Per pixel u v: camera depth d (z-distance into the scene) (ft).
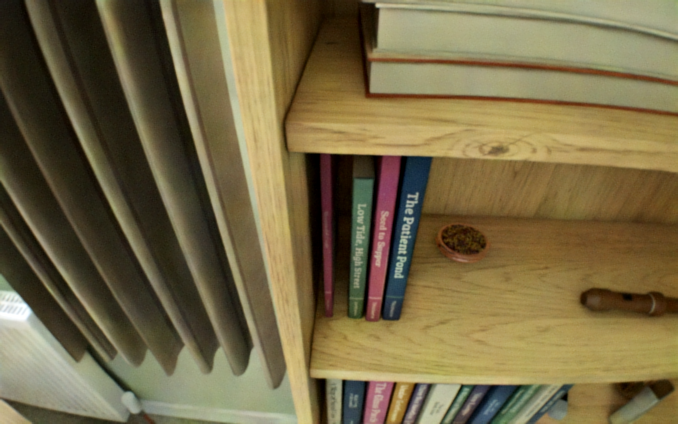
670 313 1.315
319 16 1.124
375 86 0.702
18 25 0.687
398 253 1.126
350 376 1.237
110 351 1.536
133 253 1.220
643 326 1.322
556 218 1.815
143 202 1.007
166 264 1.144
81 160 0.950
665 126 0.657
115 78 0.823
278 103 0.588
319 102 0.691
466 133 0.622
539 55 0.667
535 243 1.676
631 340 1.278
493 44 0.661
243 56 0.518
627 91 0.683
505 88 0.696
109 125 0.833
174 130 0.835
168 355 1.479
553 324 1.345
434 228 1.751
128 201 0.924
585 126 0.635
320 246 1.518
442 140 0.634
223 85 0.730
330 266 1.183
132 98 0.709
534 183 1.684
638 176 1.613
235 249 0.938
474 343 1.292
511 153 0.642
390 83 0.698
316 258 1.359
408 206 1.000
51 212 1.012
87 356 3.137
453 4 0.615
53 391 3.355
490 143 0.632
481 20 0.635
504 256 1.614
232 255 0.949
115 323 1.352
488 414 1.720
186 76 0.642
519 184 1.693
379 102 0.692
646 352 1.236
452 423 1.866
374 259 1.136
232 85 1.563
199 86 0.660
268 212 0.714
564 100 0.706
